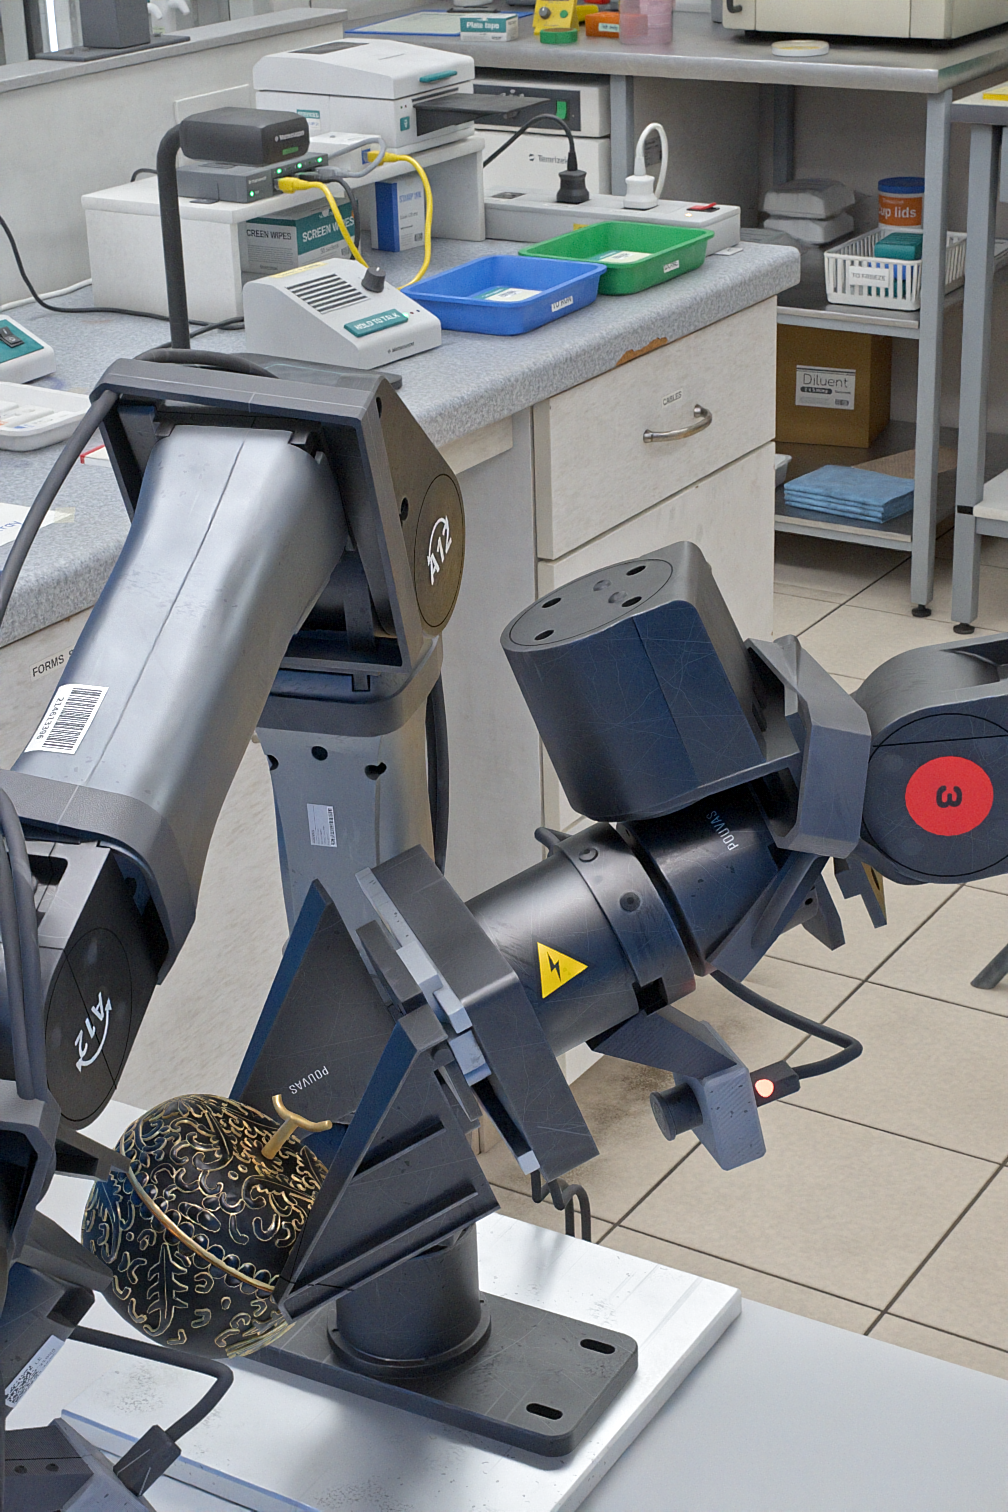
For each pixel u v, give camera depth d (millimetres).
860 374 4560
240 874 2037
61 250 2560
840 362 4564
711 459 2607
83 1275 682
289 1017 804
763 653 775
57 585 1754
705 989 3022
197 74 2687
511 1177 2656
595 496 2414
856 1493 997
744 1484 1004
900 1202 2590
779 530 4277
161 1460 714
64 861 694
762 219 4798
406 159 2492
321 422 796
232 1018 2066
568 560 2394
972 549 4036
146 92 2624
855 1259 2500
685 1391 1059
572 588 776
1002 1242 2518
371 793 904
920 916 3181
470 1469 997
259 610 767
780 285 2626
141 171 2483
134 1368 1064
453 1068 733
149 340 2358
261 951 2083
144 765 716
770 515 2753
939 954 3086
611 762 743
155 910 745
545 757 2460
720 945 765
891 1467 1010
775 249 2644
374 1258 748
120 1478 715
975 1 4025
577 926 754
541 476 2343
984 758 741
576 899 758
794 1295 2447
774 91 4642
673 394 2509
